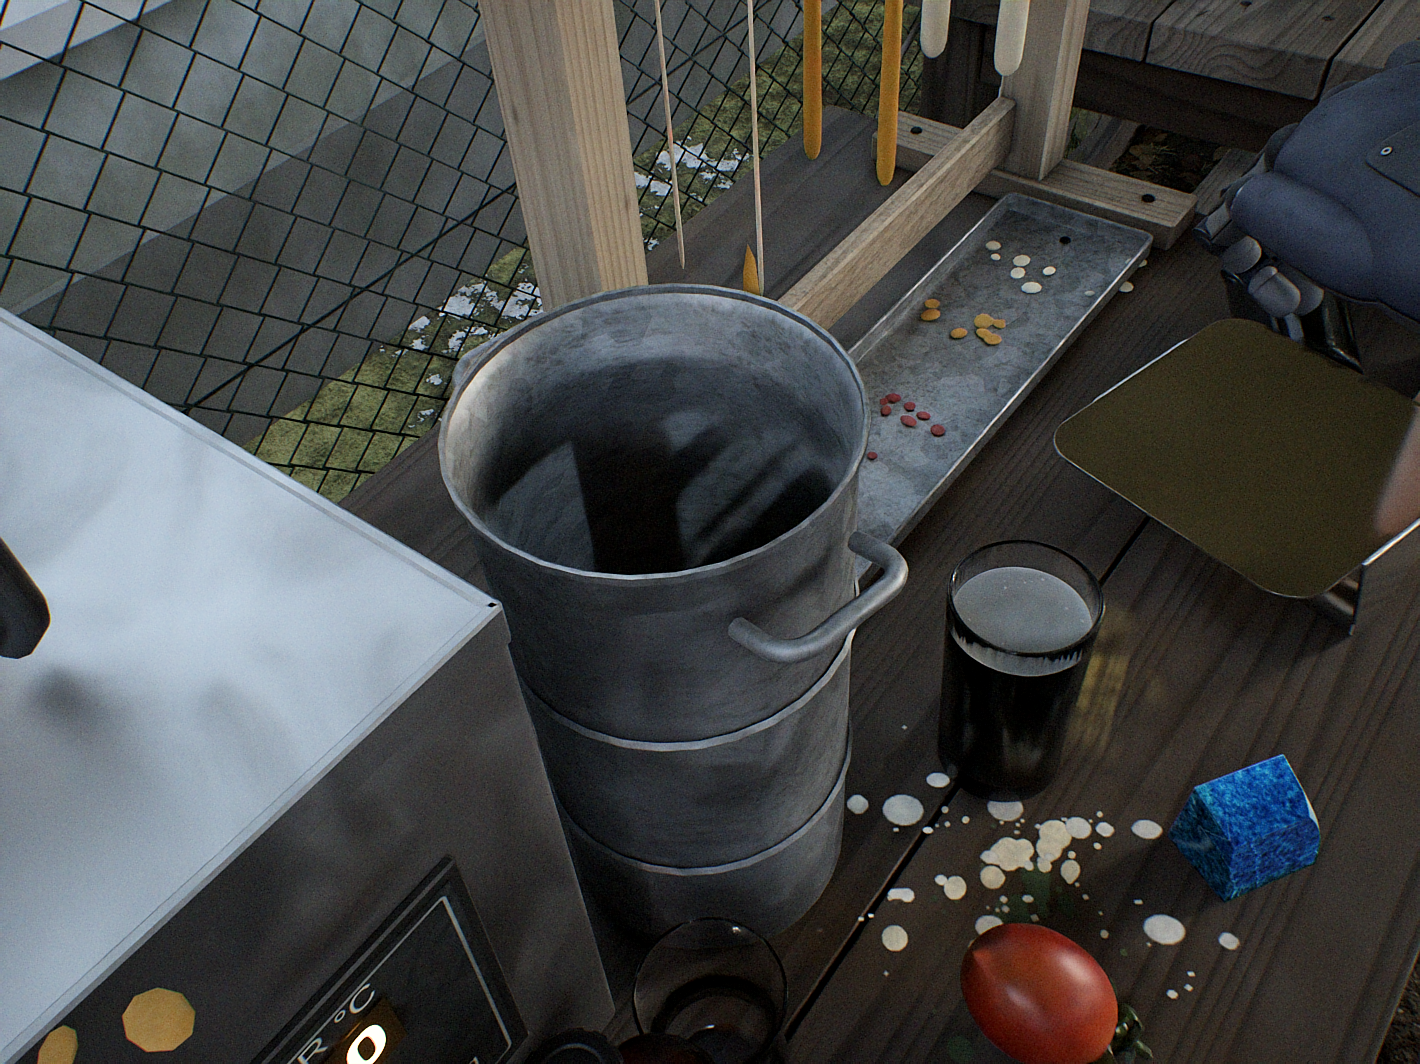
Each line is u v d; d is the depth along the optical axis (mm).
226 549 392
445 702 365
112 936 309
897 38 704
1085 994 536
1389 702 690
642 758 487
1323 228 388
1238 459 696
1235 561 649
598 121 545
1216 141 1067
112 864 322
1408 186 371
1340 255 382
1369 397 720
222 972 337
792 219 1034
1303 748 675
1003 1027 536
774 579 423
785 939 621
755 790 514
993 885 633
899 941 616
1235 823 597
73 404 444
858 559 777
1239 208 415
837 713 532
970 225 1010
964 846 648
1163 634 729
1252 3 1000
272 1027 366
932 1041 585
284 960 357
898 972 607
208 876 316
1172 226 951
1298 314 482
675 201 699
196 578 385
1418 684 697
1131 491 686
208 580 384
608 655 438
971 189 967
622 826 535
